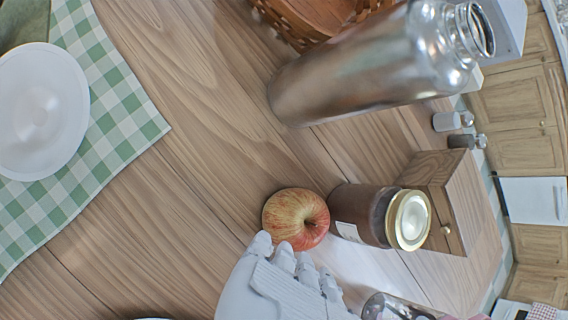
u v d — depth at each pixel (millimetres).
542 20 1123
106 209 284
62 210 257
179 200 325
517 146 1790
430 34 180
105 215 283
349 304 437
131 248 295
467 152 433
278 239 326
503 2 646
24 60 206
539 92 1417
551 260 2080
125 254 291
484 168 2161
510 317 2070
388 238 318
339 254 429
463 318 634
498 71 1567
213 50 350
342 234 388
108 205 286
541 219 1948
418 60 189
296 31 344
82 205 268
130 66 302
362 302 450
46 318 234
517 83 1511
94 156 278
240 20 369
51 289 243
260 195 373
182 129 330
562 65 1177
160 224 313
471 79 432
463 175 423
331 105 294
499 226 2345
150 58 313
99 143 282
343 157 439
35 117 244
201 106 342
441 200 415
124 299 285
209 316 332
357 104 270
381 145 479
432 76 191
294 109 343
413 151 521
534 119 1551
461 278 615
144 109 306
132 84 300
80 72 233
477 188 449
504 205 2320
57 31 255
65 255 256
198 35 341
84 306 260
